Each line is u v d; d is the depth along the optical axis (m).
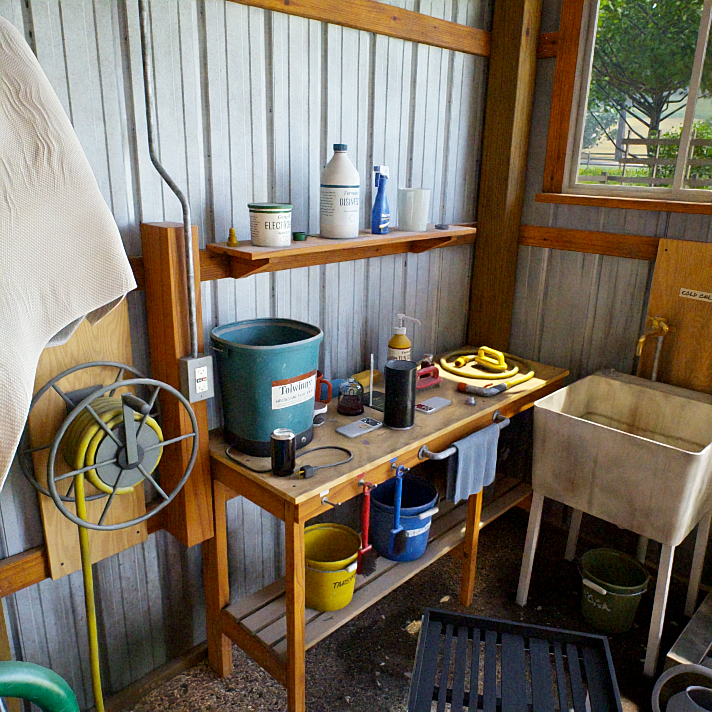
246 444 1.802
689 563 2.631
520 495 2.741
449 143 2.602
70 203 0.523
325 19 1.966
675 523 1.987
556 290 2.800
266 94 1.937
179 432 1.759
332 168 1.952
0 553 1.665
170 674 2.115
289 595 1.738
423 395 2.299
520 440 3.088
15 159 0.514
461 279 2.886
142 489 1.849
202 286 1.908
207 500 1.878
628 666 2.222
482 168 2.726
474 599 2.546
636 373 2.644
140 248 1.751
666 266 2.402
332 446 1.866
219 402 2.066
